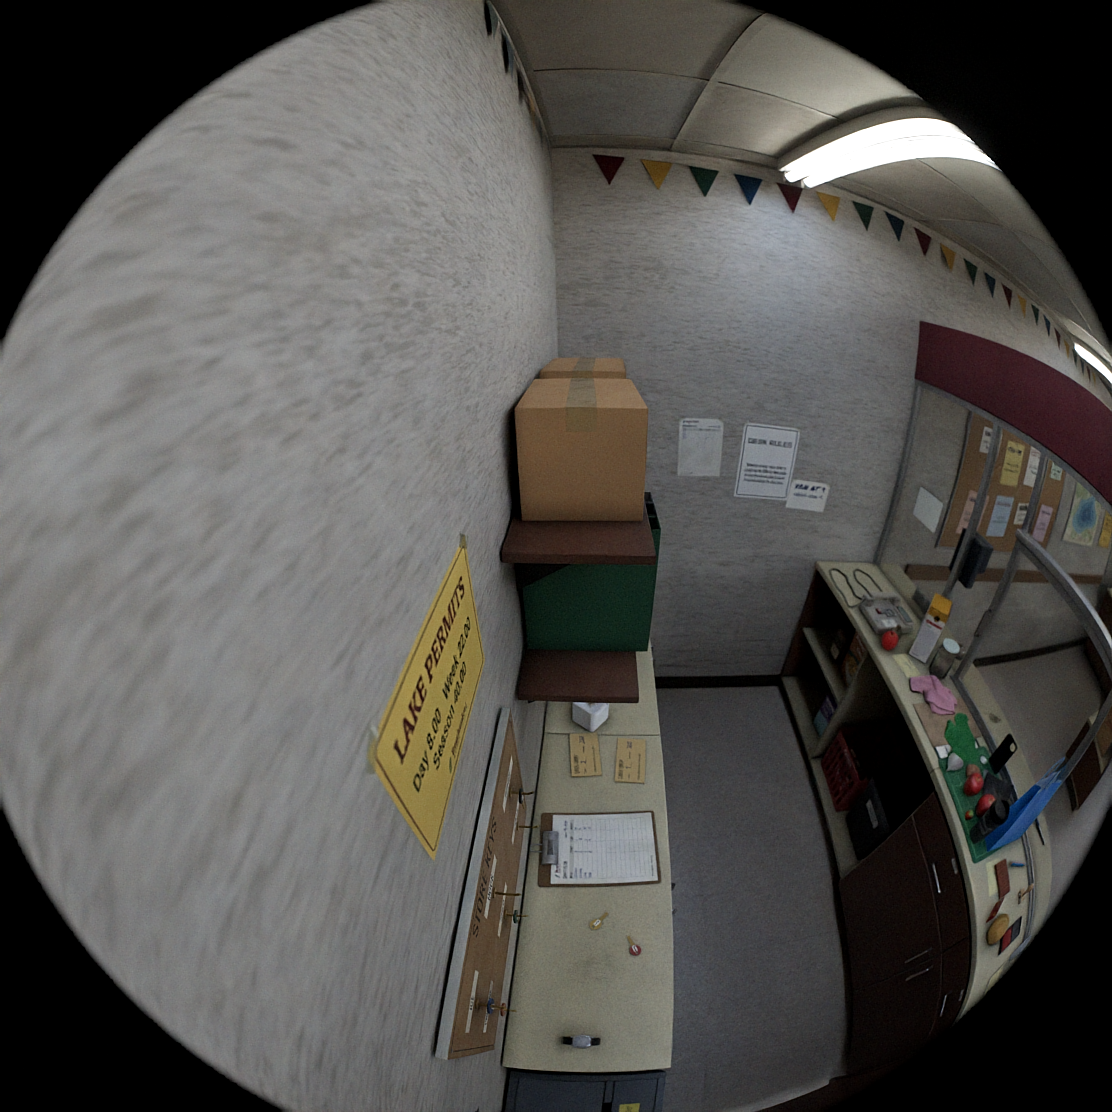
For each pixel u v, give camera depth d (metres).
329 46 0.072
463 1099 0.300
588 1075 0.593
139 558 0.108
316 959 0.169
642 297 1.589
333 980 0.176
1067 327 0.827
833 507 1.998
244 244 0.126
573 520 0.795
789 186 1.200
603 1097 0.516
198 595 0.139
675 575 2.292
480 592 0.610
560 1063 0.558
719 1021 1.074
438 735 0.430
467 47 0.256
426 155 0.279
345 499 0.257
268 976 0.123
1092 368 0.913
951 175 0.448
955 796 0.930
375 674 0.300
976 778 0.898
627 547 0.714
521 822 0.847
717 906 1.565
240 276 0.132
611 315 1.643
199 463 0.135
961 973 0.392
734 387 1.753
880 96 0.244
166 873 0.093
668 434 1.902
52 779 0.053
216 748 0.141
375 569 0.302
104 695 0.087
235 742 0.154
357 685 0.273
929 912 0.782
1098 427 0.433
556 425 0.704
